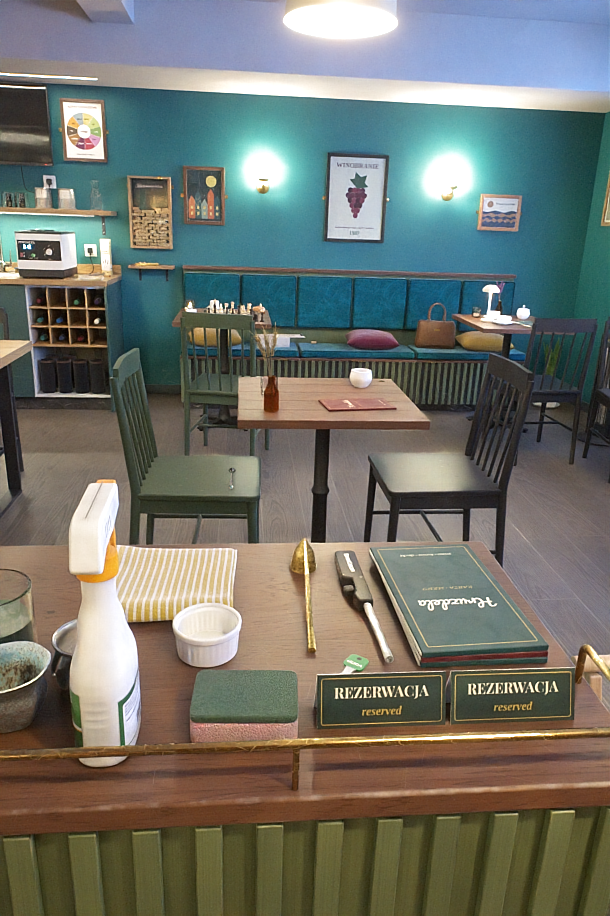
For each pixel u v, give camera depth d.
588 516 3.360
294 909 0.597
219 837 0.549
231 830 0.561
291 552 0.944
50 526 3.048
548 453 4.292
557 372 5.666
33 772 0.557
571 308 5.499
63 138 4.756
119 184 4.900
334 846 0.563
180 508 2.301
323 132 4.910
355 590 0.828
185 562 0.892
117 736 0.556
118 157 4.843
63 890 0.566
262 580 0.867
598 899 0.613
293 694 0.612
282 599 0.825
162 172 4.900
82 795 0.537
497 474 2.470
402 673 0.622
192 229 5.044
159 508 2.297
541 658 0.719
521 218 5.233
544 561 2.886
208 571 0.870
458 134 4.996
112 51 3.974
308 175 4.995
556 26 4.141
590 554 2.964
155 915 0.571
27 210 4.684
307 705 0.645
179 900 0.581
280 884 0.572
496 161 5.081
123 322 5.218
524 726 0.628
